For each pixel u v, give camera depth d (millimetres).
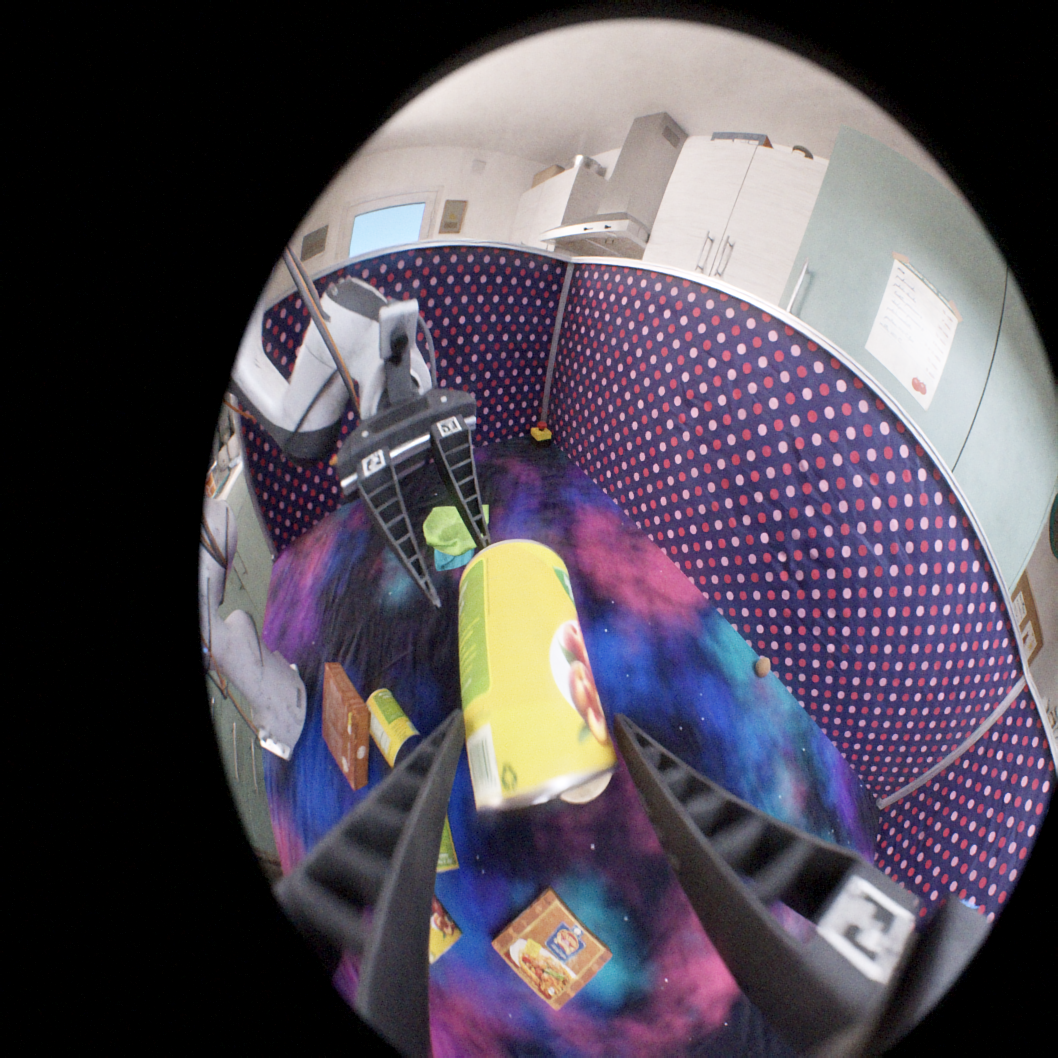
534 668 99
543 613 116
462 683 99
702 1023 134
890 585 400
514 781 75
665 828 65
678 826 59
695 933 262
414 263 260
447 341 512
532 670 98
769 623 655
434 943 98
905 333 251
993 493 171
